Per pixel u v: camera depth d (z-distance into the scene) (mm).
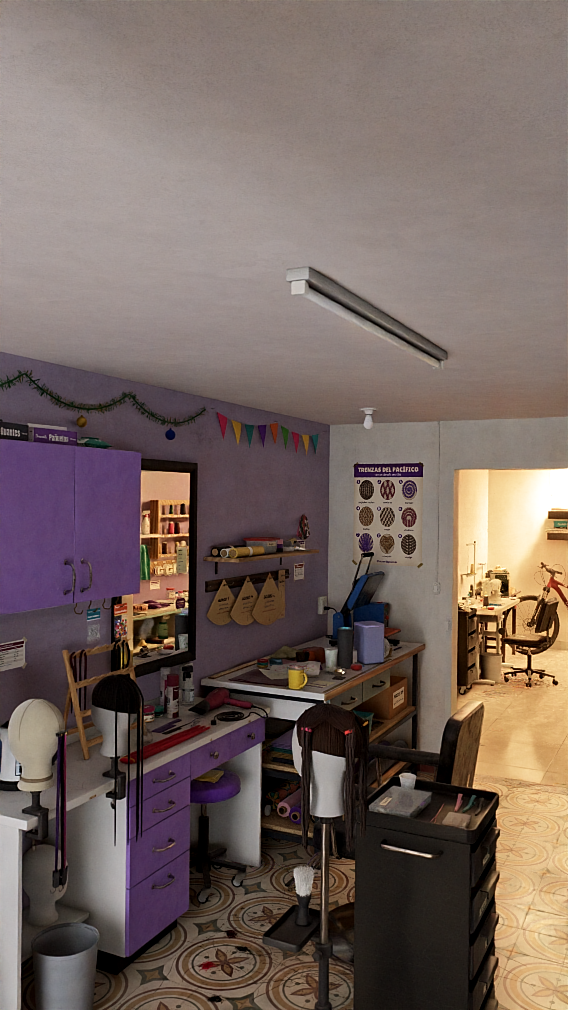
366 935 2604
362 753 2222
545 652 10174
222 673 4474
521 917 3642
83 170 1384
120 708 2963
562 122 1191
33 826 2640
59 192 1484
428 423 5571
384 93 1112
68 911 3219
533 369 3373
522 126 1205
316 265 1924
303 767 2148
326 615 5879
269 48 1005
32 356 3197
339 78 1074
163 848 3269
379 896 2585
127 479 3360
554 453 5213
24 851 3243
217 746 3700
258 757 4110
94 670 3607
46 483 2941
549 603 8239
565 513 10096
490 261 1877
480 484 10034
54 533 2981
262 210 1565
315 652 4743
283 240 1743
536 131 1221
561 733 6579
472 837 2461
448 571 5510
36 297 2260
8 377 3134
